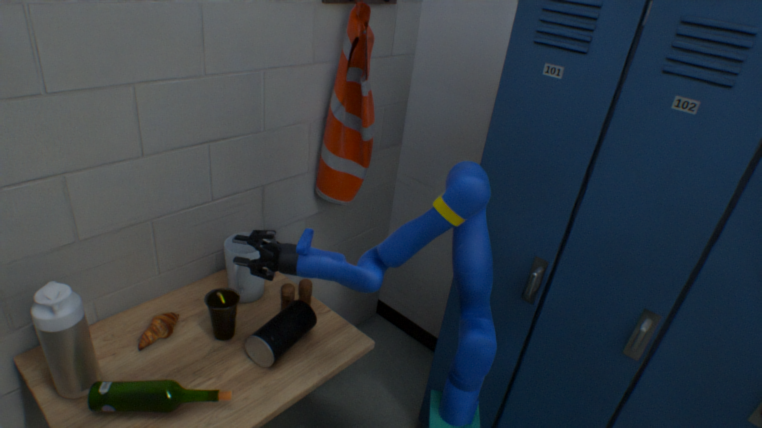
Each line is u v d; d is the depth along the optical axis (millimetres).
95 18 1084
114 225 1331
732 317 1081
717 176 1020
